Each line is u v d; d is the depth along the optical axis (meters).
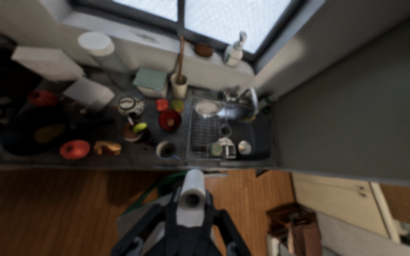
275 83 0.576
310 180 1.377
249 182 1.414
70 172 0.884
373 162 0.309
